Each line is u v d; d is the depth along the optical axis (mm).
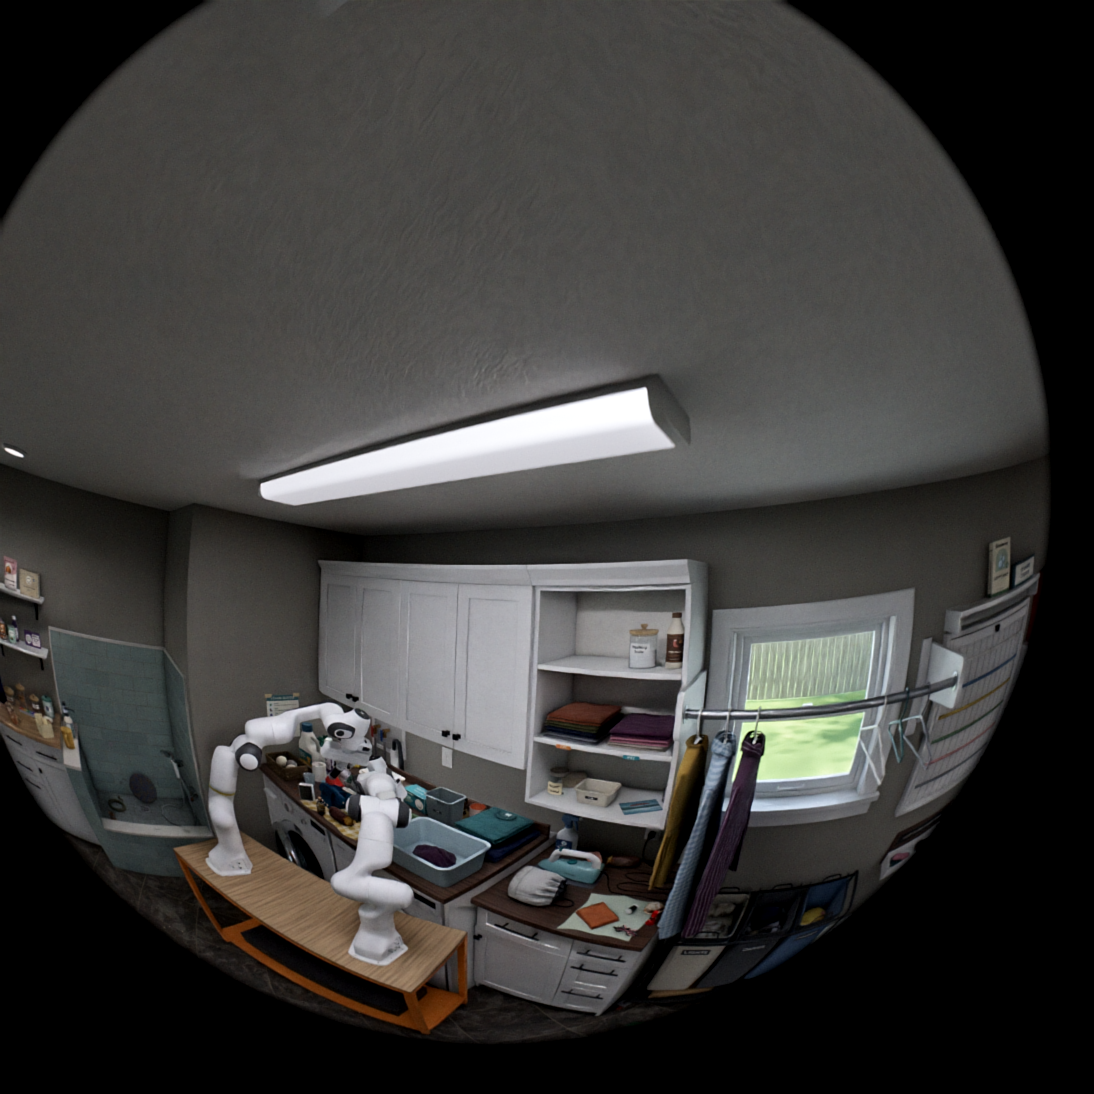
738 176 221
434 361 551
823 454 800
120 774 1483
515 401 668
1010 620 444
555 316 443
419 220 308
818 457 824
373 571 2093
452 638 1738
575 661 1557
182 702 1739
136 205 213
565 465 1002
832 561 1191
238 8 66
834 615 1131
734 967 413
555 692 1589
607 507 1487
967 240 122
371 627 2070
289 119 188
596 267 359
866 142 126
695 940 648
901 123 72
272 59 130
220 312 409
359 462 931
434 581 1854
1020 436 380
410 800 1738
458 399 668
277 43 117
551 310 433
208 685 1755
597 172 250
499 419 707
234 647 1937
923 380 402
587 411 617
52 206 139
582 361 535
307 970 633
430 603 1860
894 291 268
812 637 1263
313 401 677
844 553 1165
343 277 377
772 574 1333
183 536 1962
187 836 1315
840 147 148
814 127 144
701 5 83
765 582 1343
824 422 631
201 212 254
